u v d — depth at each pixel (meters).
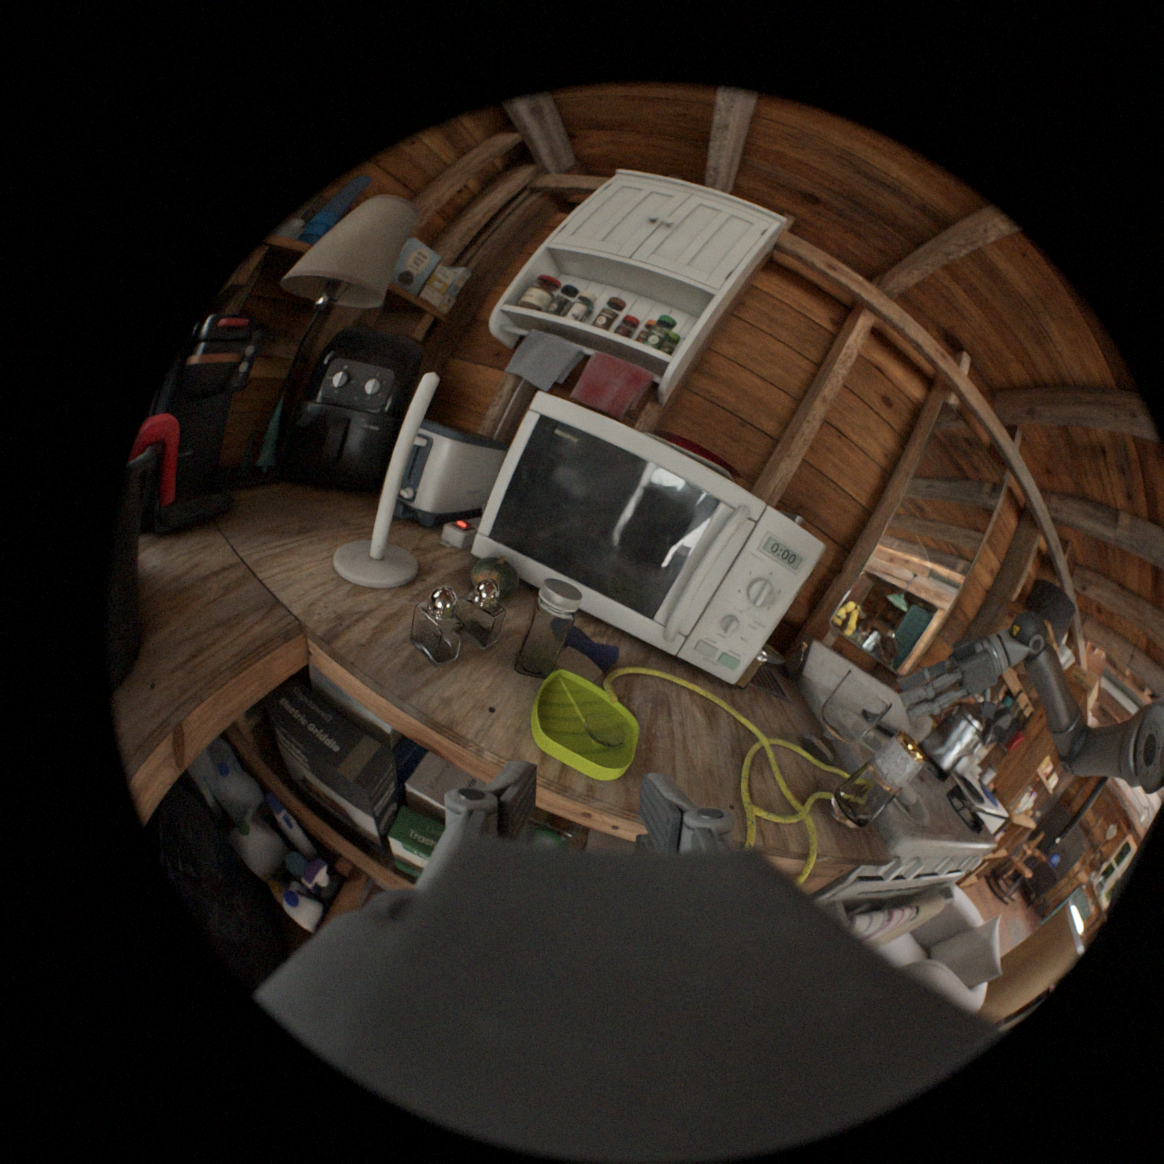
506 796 0.087
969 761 0.863
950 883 0.496
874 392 0.766
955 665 0.363
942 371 0.552
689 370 0.740
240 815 0.262
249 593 0.175
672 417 0.865
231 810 0.239
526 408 0.858
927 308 0.468
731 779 0.369
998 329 0.290
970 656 0.339
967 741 0.658
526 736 0.283
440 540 0.524
